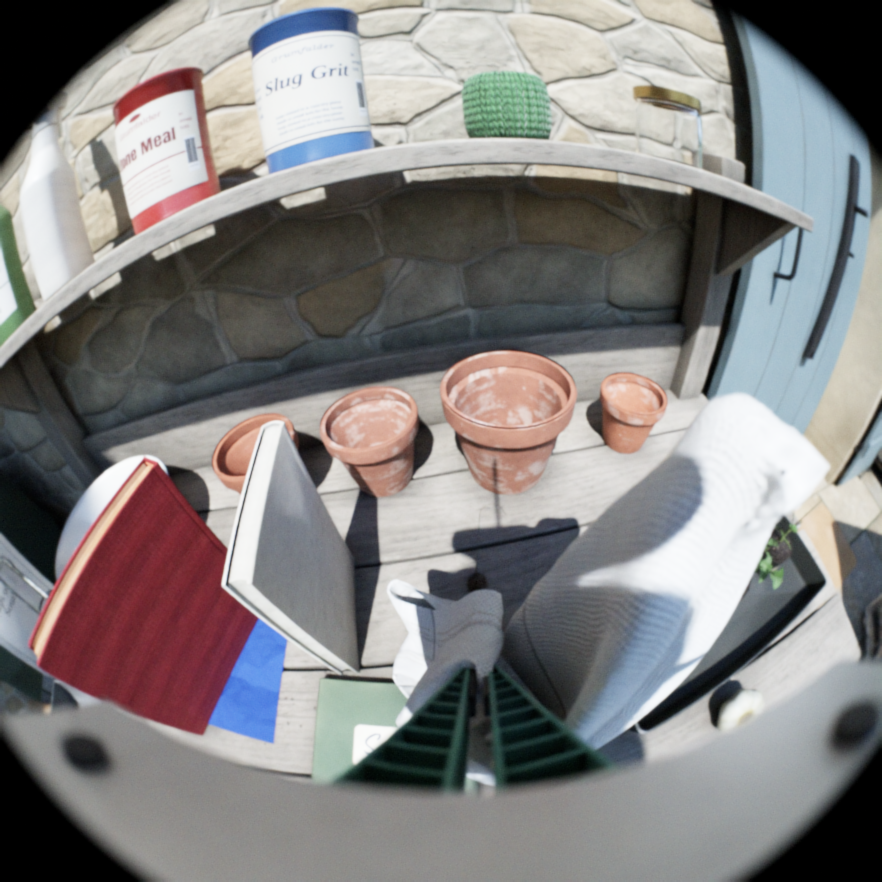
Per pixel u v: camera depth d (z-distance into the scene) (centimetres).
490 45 21.5
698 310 42.4
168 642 21.7
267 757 22.8
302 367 47.8
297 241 36.1
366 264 39.8
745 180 31.6
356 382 46.4
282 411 47.5
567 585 10.6
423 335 47.6
